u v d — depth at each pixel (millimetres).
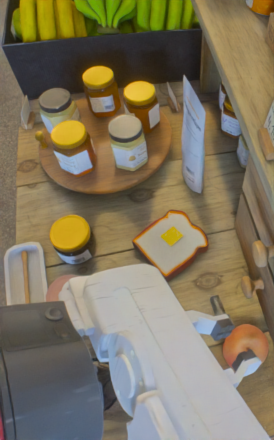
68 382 183
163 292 306
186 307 660
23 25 713
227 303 679
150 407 204
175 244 692
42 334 202
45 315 218
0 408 158
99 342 255
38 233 672
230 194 801
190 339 276
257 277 662
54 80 812
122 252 691
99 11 720
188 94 621
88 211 717
